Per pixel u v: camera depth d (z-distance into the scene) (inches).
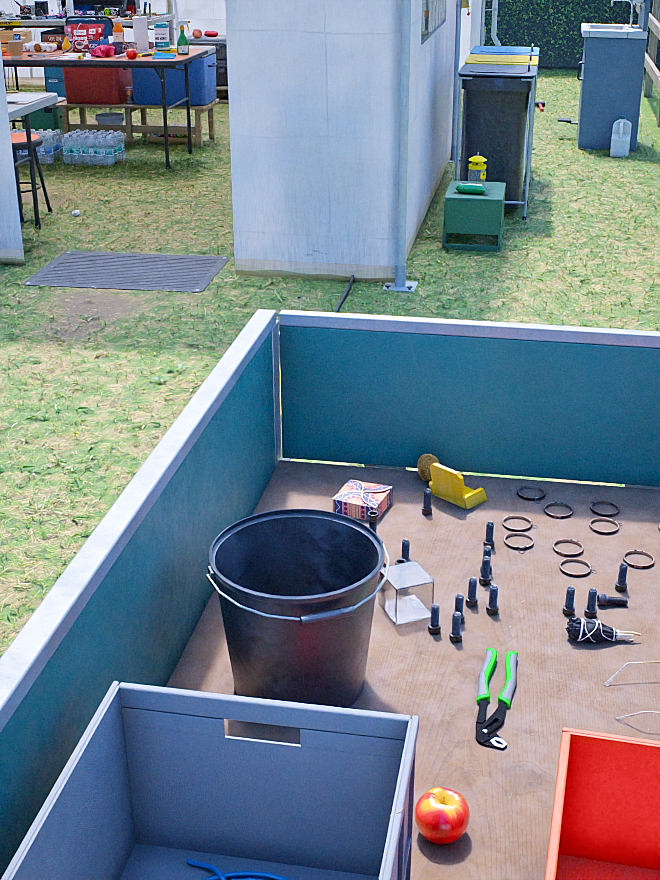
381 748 56.53
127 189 286.98
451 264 227.19
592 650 79.15
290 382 103.10
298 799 58.93
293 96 203.29
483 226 233.60
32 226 255.91
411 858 61.81
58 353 182.92
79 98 340.54
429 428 102.54
